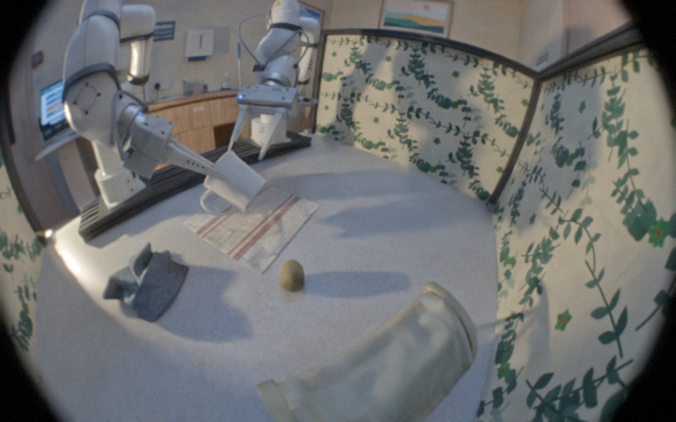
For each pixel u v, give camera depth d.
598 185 0.104
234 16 1.090
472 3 0.953
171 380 0.129
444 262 0.385
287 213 0.454
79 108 0.068
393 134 0.790
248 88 0.369
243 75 1.543
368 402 0.075
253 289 0.285
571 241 0.146
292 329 0.243
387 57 0.648
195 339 0.192
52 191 0.391
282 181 0.572
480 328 0.250
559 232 0.185
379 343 0.110
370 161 0.799
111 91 0.100
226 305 0.250
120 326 0.148
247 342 0.212
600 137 0.096
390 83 0.696
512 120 0.472
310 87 2.335
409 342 0.110
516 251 0.319
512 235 0.372
